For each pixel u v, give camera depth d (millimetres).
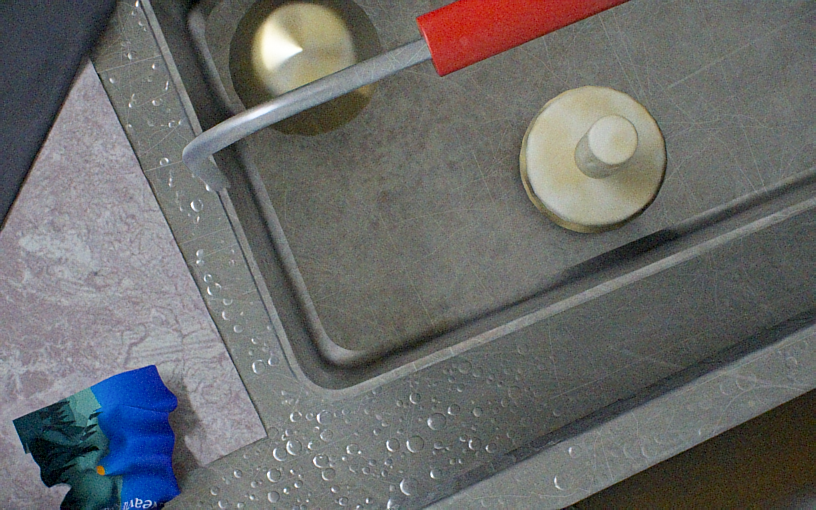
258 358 1060
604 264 1053
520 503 957
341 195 1057
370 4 1060
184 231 1062
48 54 1057
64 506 1037
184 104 953
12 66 1058
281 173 1057
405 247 1056
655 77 1058
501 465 985
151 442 1050
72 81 1061
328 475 1058
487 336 950
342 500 1057
